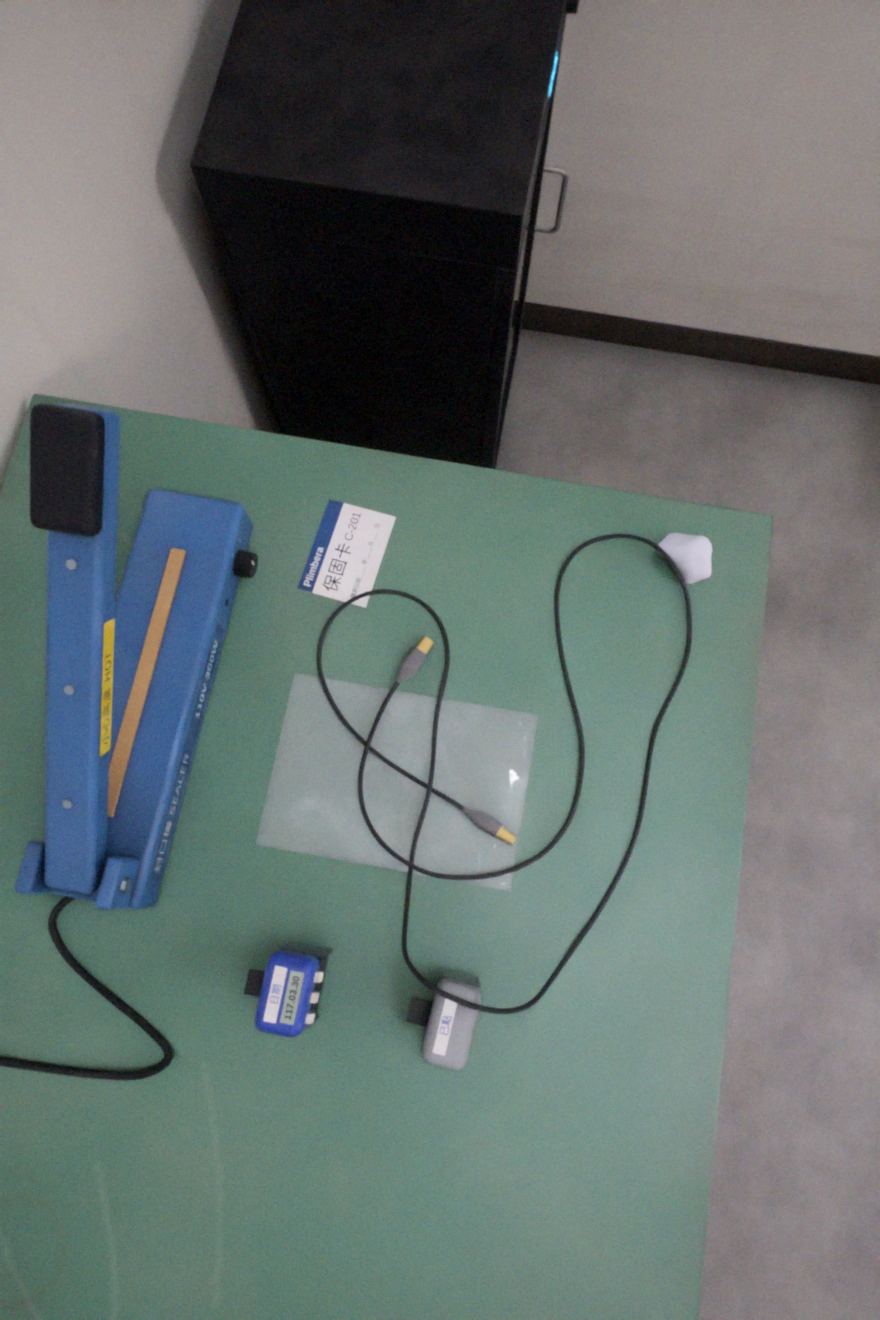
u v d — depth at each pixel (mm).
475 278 959
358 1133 602
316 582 705
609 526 718
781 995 1421
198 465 732
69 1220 588
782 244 1416
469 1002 544
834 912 1455
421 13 922
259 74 901
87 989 626
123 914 639
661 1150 599
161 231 968
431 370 1149
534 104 891
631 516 721
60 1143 600
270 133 882
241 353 1303
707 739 673
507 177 868
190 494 674
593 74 1187
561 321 1696
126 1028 619
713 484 1655
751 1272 1320
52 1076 611
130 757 619
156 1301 576
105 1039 617
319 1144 600
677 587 705
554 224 1463
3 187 682
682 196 1359
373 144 878
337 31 916
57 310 788
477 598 702
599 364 1722
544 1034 618
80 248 808
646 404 1699
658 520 720
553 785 664
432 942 634
